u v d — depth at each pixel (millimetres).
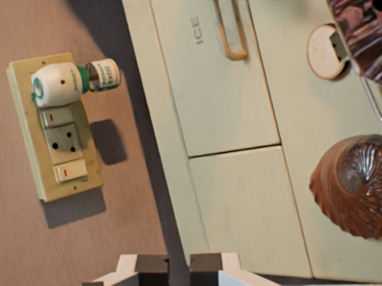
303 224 718
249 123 753
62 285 954
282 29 681
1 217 918
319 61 642
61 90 873
